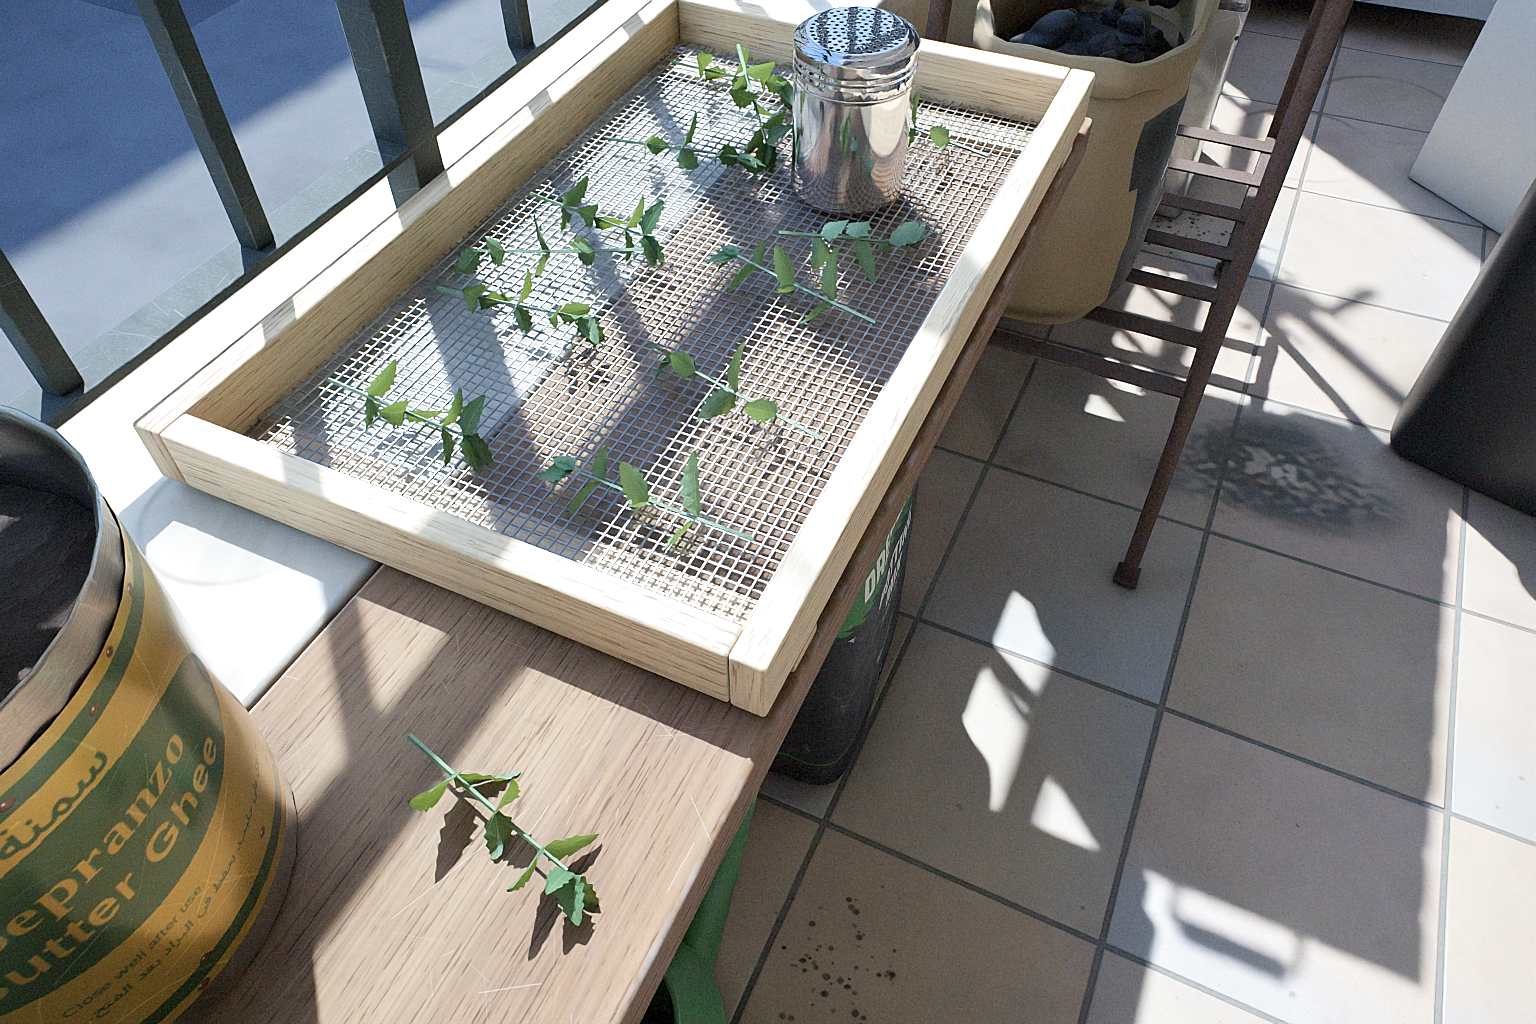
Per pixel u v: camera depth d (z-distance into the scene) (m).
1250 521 1.234
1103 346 1.436
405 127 0.598
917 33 0.605
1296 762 1.034
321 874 0.393
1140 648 1.119
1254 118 1.818
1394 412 1.350
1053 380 1.392
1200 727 1.058
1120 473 1.284
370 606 0.472
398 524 0.450
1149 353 1.426
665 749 0.426
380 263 0.582
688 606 0.422
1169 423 1.339
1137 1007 0.889
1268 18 2.055
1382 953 0.919
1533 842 0.985
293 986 0.368
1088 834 0.986
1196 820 0.995
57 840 0.277
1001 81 0.718
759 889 0.953
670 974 0.720
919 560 1.197
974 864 0.967
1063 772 1.027
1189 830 0.989
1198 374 0.982
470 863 0.395
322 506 0.465
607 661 0.453
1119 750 1.042
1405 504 1.250
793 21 0.753
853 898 0.947
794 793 1.012
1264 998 0.895
